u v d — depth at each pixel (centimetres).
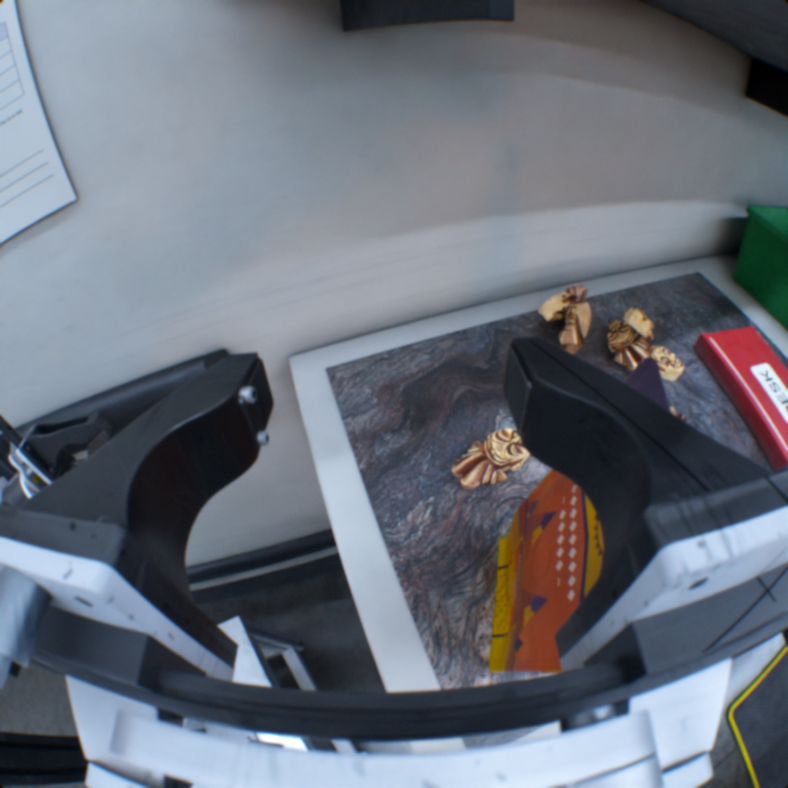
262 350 49.0
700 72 33.0
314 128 31.4
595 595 5.2
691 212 54.4
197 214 33.5
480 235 46.9
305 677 87.1
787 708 60.4
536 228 48.6
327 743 84.2
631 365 42.8
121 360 41.6
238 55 23.8
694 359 46.3
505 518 35.2
